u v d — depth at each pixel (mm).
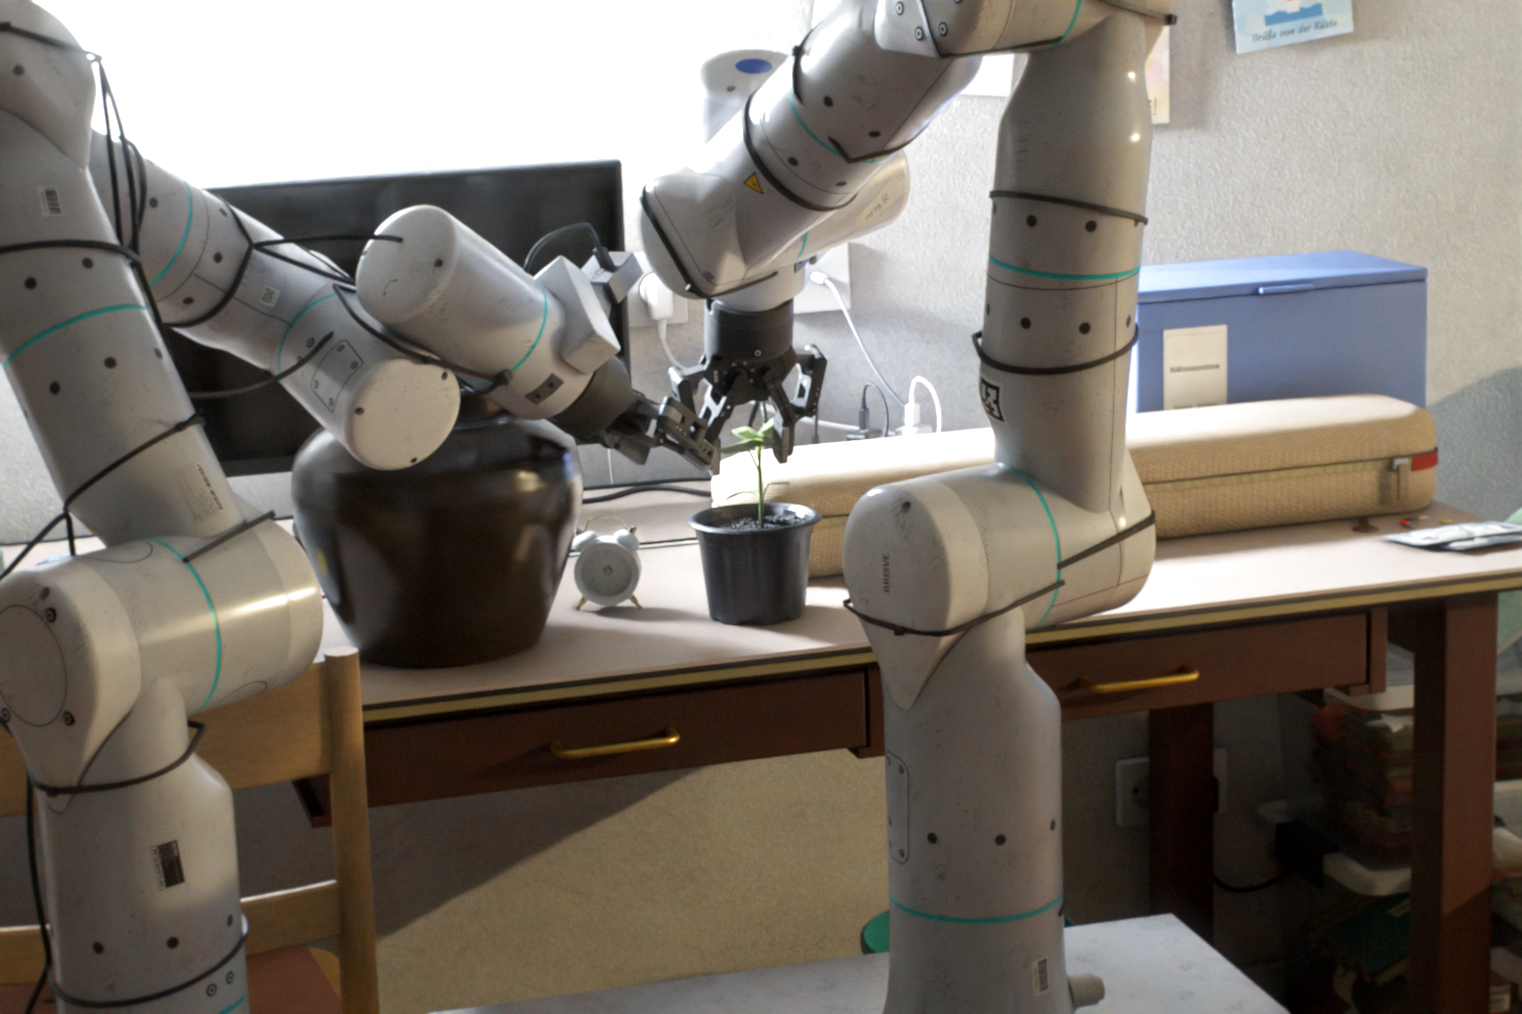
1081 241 1852
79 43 1930
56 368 1825
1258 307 2864
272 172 2922
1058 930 1969
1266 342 2874
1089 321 1872
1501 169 3332
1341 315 2893
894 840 1961
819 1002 2110
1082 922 3370
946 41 1794
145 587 1758
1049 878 1950
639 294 3054
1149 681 2476
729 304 2318
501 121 2979
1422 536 2664
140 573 1765
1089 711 2498
